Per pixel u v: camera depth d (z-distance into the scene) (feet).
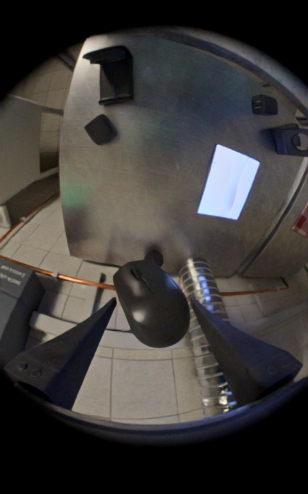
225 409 0.325
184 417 0.457
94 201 0.910
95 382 0.577
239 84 0.452
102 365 0.705
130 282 0.425
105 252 1.208
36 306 0.795
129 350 0.870
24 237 1.353
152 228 1.090
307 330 1.175
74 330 0.197
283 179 0.859
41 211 1.899
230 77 0.430
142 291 0.391
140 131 0.667
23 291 0.647
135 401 0.535
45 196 2.321
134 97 0.532
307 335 1.094
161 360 0.857
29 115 0.964
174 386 0.683
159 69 0.424
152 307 0.354
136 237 1.131
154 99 0.550
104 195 0.892
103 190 0.870
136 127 0.649
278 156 0.742
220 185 0.884
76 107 0.508
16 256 1.099
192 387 0.684
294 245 1.417
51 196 2.189
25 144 1.188
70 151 0.674
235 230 1.163
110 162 0.763
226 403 0.354
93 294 1.095
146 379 0.701
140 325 0.326
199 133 0.687
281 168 0.801
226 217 1.051
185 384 0.704
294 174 0.821
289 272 1.894
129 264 0.507
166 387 0.669
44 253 1.315
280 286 1.999
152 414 0.464
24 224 1.525
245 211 1.046
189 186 0.902
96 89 0.462
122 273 0.467
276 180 0.869
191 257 1.324
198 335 0.782
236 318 1.327
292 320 1.354
